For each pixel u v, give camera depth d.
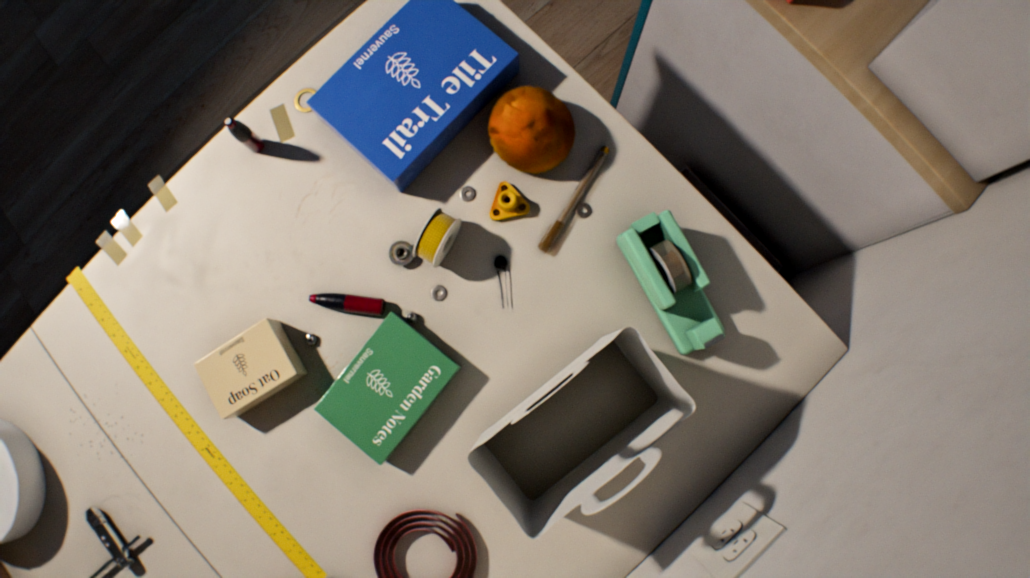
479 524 0.732
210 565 0.728
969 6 0.595
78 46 1.769
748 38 0.900
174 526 0.732
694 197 0.774
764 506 0.600
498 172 0.779
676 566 0.644
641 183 0.776
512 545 0.728
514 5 1.761
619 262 0.765
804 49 0.814
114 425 0.747
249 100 1.737
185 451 0.743
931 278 0.708
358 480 0.738
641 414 0.744
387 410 0.718
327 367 0.754
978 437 0.407
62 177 1.718
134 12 1.777
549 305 0.760
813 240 1.192
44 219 1.704
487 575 0.725
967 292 0.598
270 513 0.734
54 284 1.681
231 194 0.780
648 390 0.748
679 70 1.126
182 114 1.735
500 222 0.772
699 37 0.998
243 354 0.716
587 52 1.743
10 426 0.734
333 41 0.802
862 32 0.799
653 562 0.700
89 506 0.735
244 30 1.762
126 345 0.758
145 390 0.752
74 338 0.760
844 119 0.860
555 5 1.760
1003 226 0.639
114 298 0.766
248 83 1.743
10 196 1.714
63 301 0.766
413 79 0.742
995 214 0.684
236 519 0.733
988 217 0.696
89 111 1.741
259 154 0.785
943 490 0.395
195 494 0.737
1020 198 0.653
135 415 0.748
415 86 0.741
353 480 0.738
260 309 0.763
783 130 1.006
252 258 0.770
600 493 0.735
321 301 0.746
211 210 0.777
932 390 0.512
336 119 0.737
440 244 0.710
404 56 0.746
